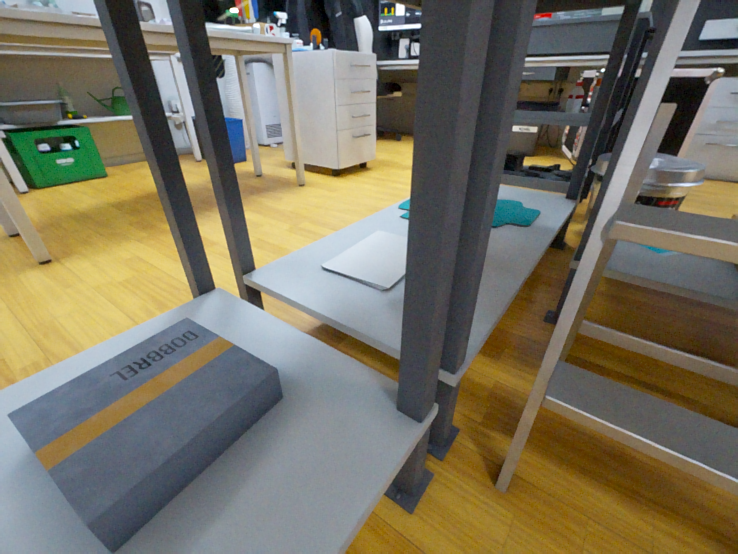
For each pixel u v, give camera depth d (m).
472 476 0.594
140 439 0.370
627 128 0.696
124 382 0.440
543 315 0.997
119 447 0.362
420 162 0.293
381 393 0.499
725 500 0.560
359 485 0.386
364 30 2.964
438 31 0.241
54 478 0.334
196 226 0.676
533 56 1.781
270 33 1.758
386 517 0.539
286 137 2.497
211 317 0.659
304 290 0.742
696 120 1.777
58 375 0.530
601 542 0.509
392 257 0.859
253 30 1.654
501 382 0.777
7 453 0.420
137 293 1.102
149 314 1.004
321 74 2.090
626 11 1.003
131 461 0.349
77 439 0.370
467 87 0.254
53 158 2.151
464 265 0.436
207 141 0.656
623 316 0.992
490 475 0.595
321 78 2.102
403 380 0.437
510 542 0.509
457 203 0.311
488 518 0.537
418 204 0.312
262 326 0.635
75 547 0.336
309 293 0.732
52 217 1.707
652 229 0.364
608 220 0.423
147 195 2.027
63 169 2.206
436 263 0.328
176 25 0.566
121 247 1.402
